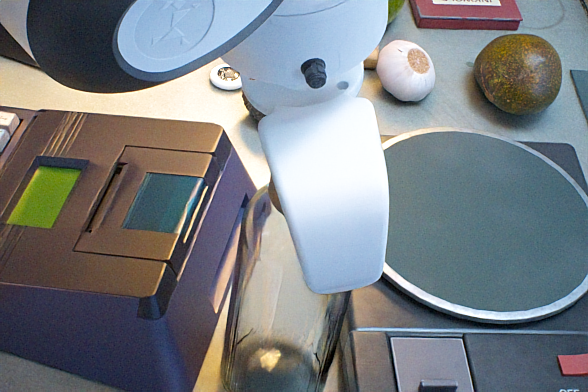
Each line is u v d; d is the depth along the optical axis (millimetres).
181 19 415
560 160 946
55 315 759
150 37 413
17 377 775
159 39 417
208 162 828
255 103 567
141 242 773
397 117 1016
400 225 852
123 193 810
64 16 396
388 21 1079
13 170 839
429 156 910
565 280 837
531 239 861
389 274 818
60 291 747
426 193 880
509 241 857
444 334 804
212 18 425
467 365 785
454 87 1057
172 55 426
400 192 877
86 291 744
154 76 427
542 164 922
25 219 810
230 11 427
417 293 809
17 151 855
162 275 749
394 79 1003
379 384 764
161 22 411
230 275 853
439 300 807
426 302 807
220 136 849
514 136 1020
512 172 910
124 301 739
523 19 1147
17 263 768
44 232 788
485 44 1109
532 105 994
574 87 1082
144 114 973
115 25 398
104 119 874
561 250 858
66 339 767
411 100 1027
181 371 770
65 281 752
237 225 888
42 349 776
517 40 996
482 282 824
